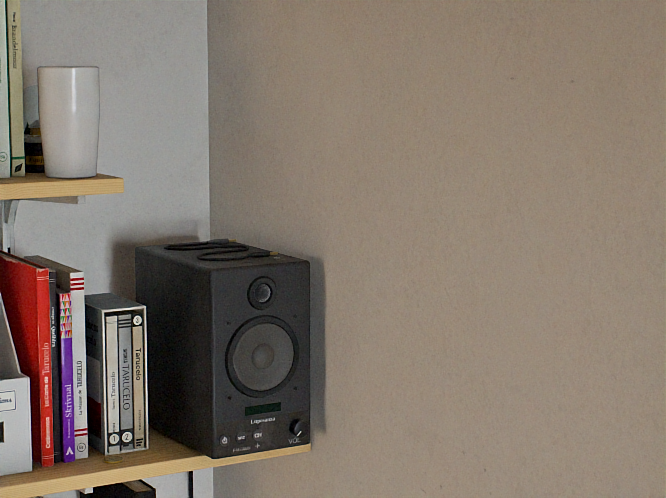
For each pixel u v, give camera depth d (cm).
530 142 144.8
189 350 178.4
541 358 145.8
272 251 186.8
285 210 189.4
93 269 200.7
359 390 176.6
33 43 192.6
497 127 149.3
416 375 165.6
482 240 152.9
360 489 178.1
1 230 192.5
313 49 180.3
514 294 148.8
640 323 132.9
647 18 129.3
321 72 179.0
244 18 195.5
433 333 162.0
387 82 166.4
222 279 172.7
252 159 196.4
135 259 191.0
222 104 203.0
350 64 173.0
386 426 171.9
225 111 202.3
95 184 167.4
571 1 138.0
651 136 130.0
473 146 153.1
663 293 130.1
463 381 157.7
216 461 180.0
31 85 193.1
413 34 161.2
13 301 178.6
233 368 174.5
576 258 140.0
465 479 158.7
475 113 152.4
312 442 187.6
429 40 158.6
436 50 157.6
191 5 203.7
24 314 175.3
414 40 161.1
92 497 197.4
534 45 143.2
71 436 175.6
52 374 174.0
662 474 131.9
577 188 139.2
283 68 187.2
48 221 196.5
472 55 152.1
